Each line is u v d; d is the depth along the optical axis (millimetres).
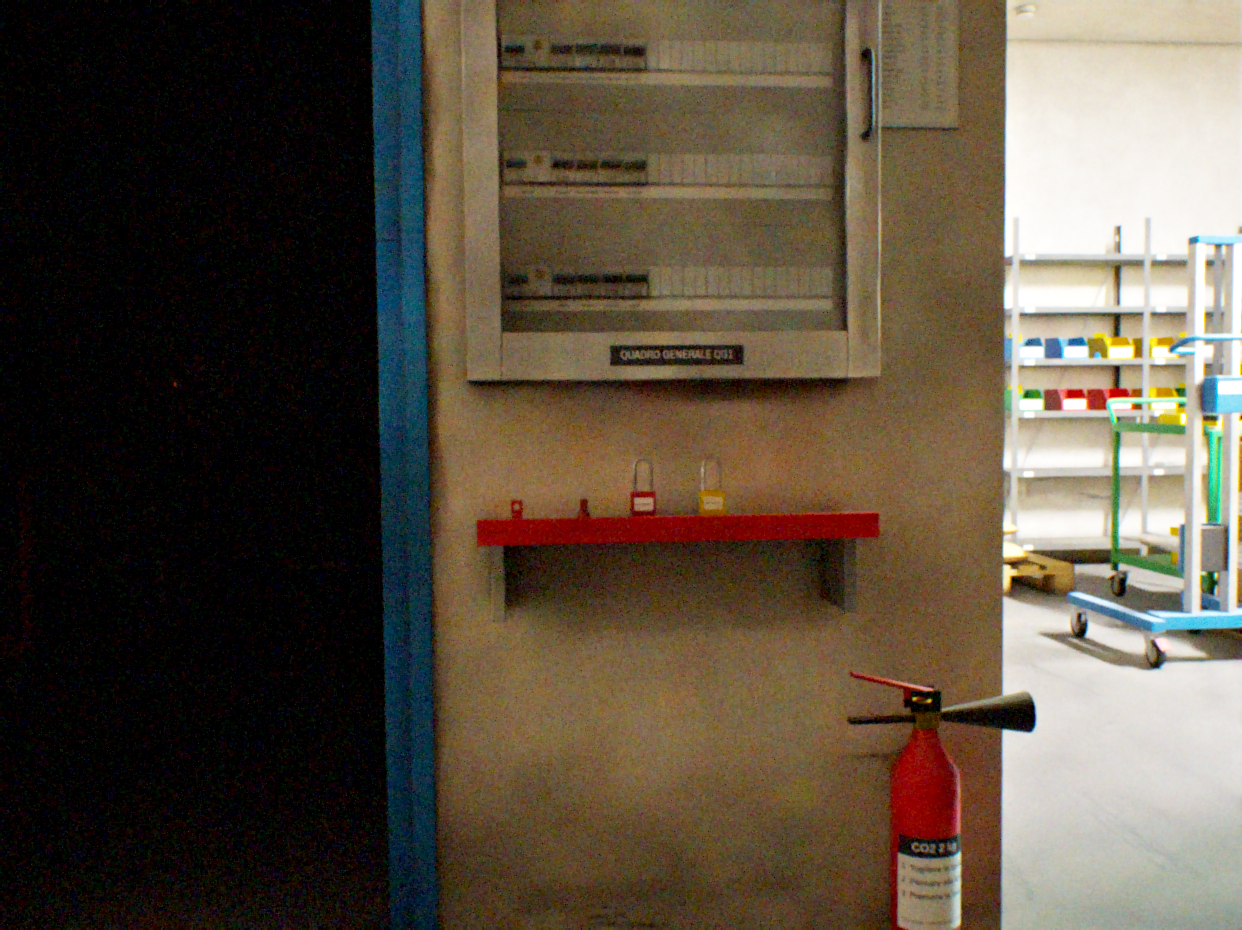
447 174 2050
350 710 4104
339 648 5141
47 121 5968
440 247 2054
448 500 2077
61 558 6078
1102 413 7257
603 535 1905
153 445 5523
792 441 2131
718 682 2139
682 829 2146
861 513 1944
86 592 6098
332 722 3953
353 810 3099
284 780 3351
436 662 2089
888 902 2191
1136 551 7689
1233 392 4551
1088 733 3734
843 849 2177
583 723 2119
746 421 2121
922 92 2118
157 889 2607
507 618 2097
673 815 2143
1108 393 7530
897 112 2115
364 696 4298
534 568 2097
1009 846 2805
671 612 2125
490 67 1883
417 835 2088
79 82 5973
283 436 5534
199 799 3197
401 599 2294
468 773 2104
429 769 2085
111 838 2916
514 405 2080
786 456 2131
